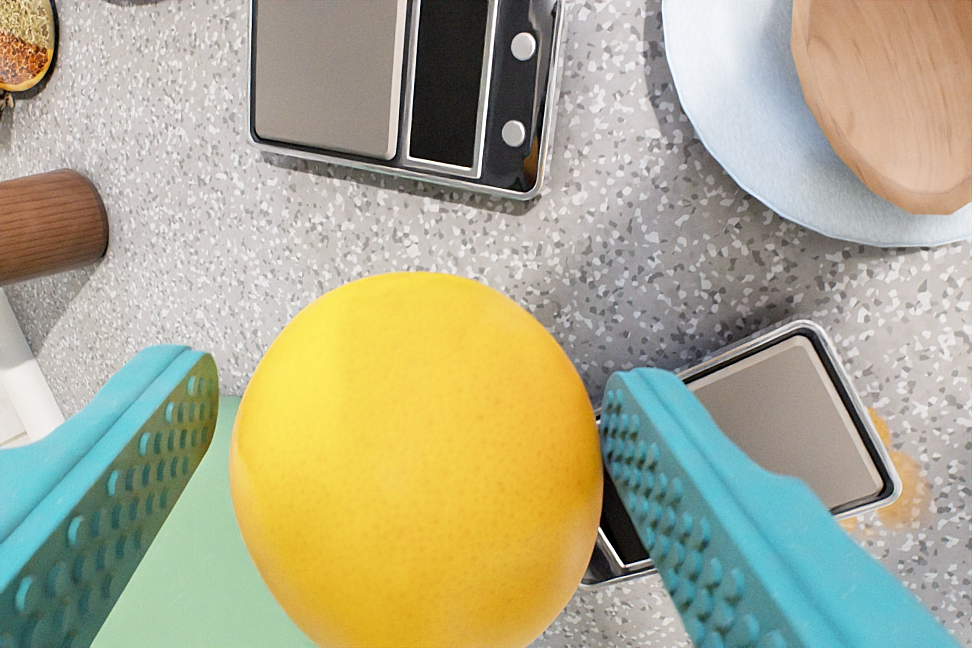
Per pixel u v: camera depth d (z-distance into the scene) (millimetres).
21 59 291
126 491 66
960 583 182
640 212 197
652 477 82
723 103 163
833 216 158
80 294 344
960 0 125
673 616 232
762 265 185
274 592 87
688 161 187
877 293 173
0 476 56
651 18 180
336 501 77
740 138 164
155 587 210
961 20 126
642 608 237
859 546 58
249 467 86
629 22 183
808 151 158
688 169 188
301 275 264
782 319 187
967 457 172
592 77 192
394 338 87
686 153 187
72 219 294
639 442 87
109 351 345
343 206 245
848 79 141
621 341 211
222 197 272
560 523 85
